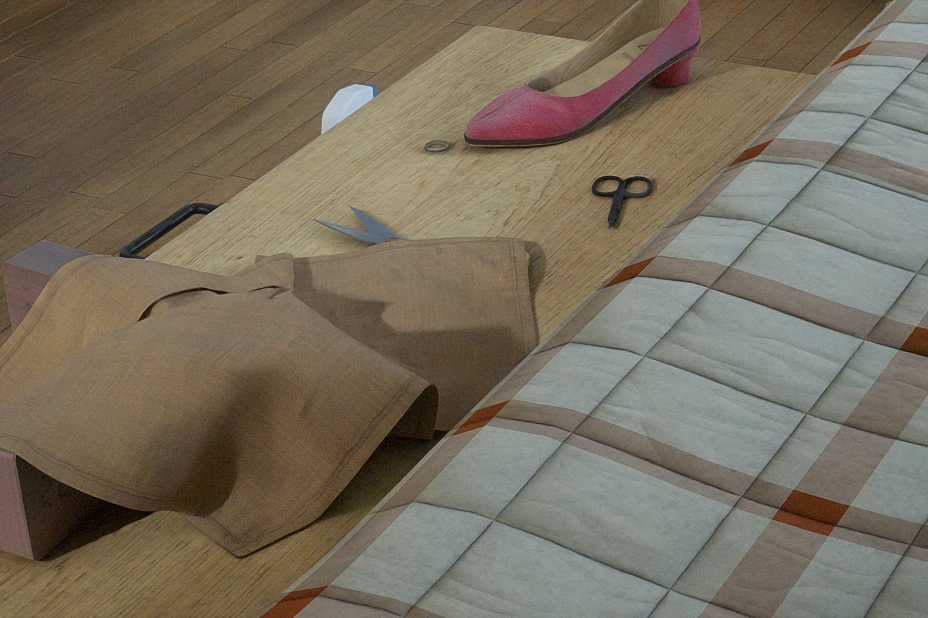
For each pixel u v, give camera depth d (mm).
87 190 2910
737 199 1398
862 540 1085
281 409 1333
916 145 1465
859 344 1250
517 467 1128
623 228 1685
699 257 1328
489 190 1760
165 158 2989
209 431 1325
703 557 1075
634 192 1740
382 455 1415
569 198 1738
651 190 1742
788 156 1449
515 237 1682
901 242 1354
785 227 1360
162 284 1454
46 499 1323
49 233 2801
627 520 1097
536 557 1065
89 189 2913
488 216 1718
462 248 1647
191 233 1723
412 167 1808
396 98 1940
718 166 1774
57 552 1339
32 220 2838
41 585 1309
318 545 1329
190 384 1320
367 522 1118
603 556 1071
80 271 1480
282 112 3106
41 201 2888
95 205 2867
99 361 1359
